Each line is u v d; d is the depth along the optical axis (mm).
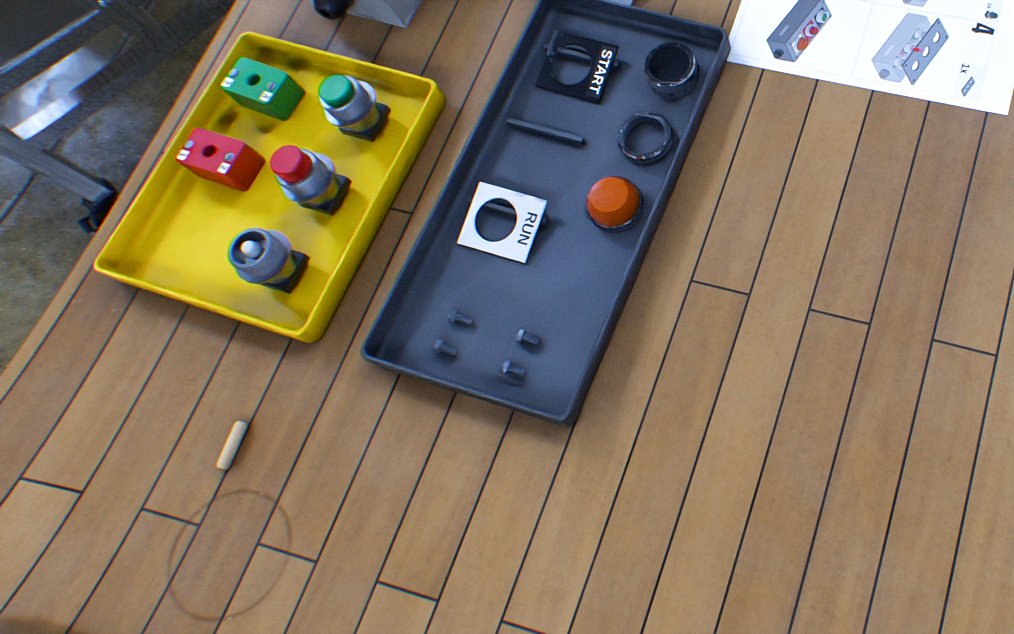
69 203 1794
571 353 657
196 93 766
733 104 728
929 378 636
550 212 700
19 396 677
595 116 728
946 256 668
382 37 774
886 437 623
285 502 635
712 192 700
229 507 636
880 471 615
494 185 712
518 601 601
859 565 594
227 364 675
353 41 775
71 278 710
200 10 1621
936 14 745
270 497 637
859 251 674
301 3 793
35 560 633
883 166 698
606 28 759
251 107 746
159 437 658
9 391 679
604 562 606
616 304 652
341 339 676
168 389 671
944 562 591
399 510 628
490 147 724
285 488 639
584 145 718
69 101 1567
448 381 638
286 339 679
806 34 747
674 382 647
